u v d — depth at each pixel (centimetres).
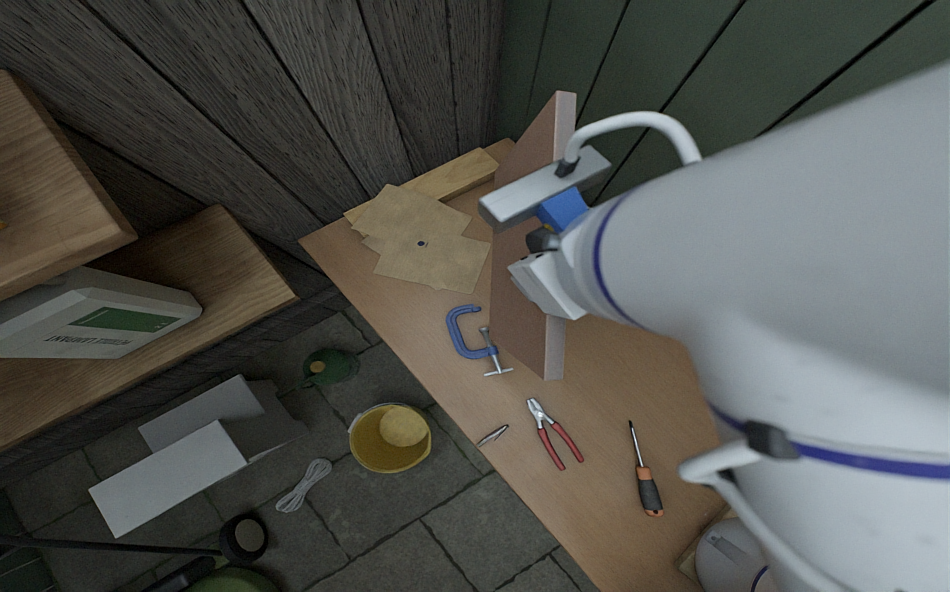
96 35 39.9
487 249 85.0
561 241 19.5
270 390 153.6
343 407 157.9
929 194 6.2
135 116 49.3
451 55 68.3
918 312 6.7
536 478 71.2
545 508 69.7
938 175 6.1
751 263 9.4
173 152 56.7
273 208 80.6
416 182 86.2
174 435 131.9
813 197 8.0
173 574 123.3
